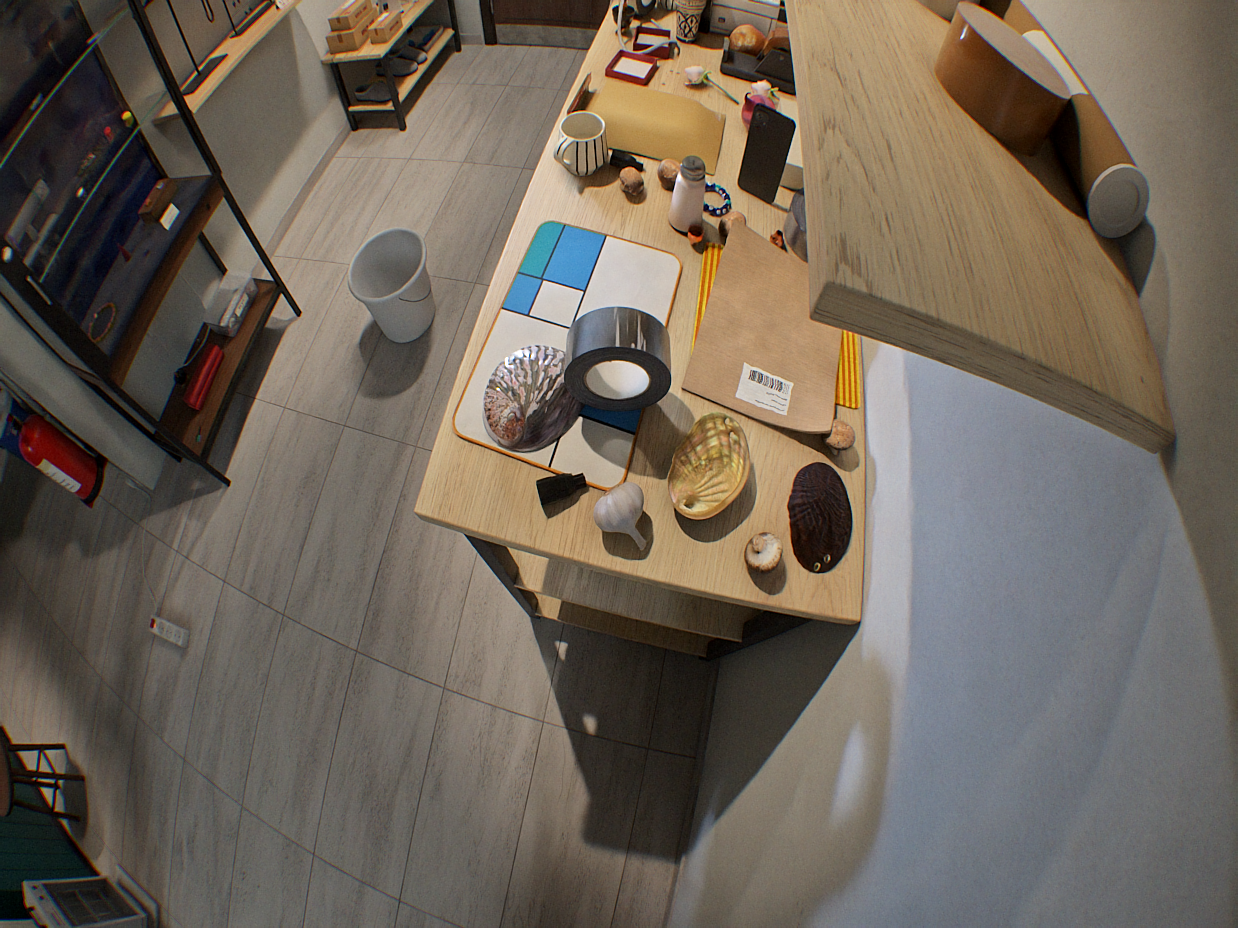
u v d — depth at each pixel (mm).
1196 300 136
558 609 1336
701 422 637
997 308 174
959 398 432
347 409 1687
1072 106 201
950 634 376
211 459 1604
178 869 994
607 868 1154
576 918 1093
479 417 665
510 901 1108
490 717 1318
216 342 1593
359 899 1071
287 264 1969
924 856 302
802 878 503
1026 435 316
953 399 444
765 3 978
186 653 1316
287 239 2032
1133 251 193
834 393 671
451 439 655
